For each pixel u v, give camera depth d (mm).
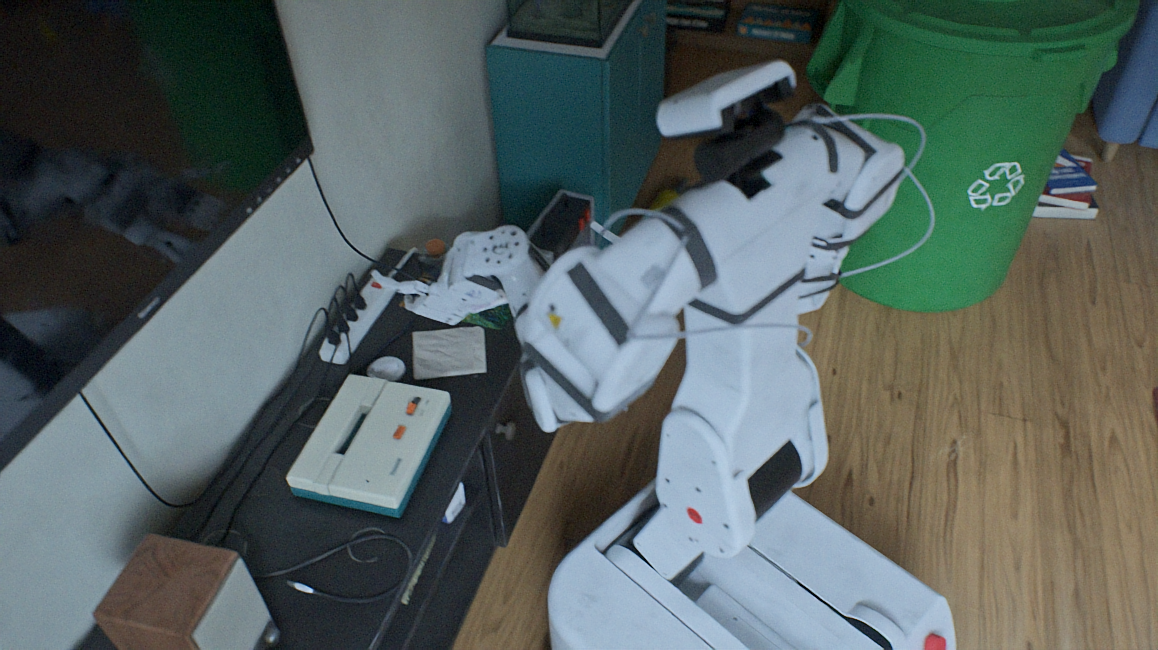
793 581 1566
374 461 1528
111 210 1164
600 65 2313
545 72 2377
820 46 2345
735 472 1202
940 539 2052
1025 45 1976
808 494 2153
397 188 2124
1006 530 2064
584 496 2168
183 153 1271
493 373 1753
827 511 2117
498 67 2411
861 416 2327
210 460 1631
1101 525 2067
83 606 1393
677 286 948
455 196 2458
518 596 1978
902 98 2185
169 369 1478
